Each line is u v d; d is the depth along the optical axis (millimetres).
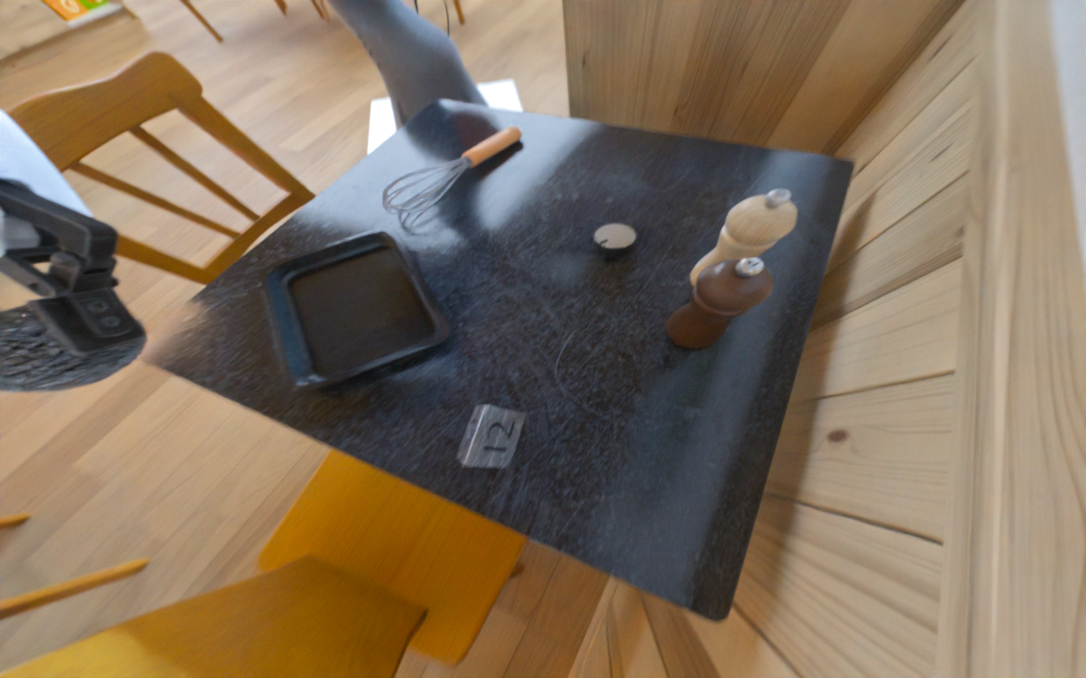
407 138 612
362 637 434
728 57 734
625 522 304
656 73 814
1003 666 134
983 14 444
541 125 602
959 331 247
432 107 656
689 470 321
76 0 2766
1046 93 297
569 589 855
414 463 342
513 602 851
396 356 377
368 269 467
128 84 561
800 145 854
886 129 586
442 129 618
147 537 983
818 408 376
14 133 170
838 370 376
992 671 135
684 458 326
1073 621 138
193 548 960
